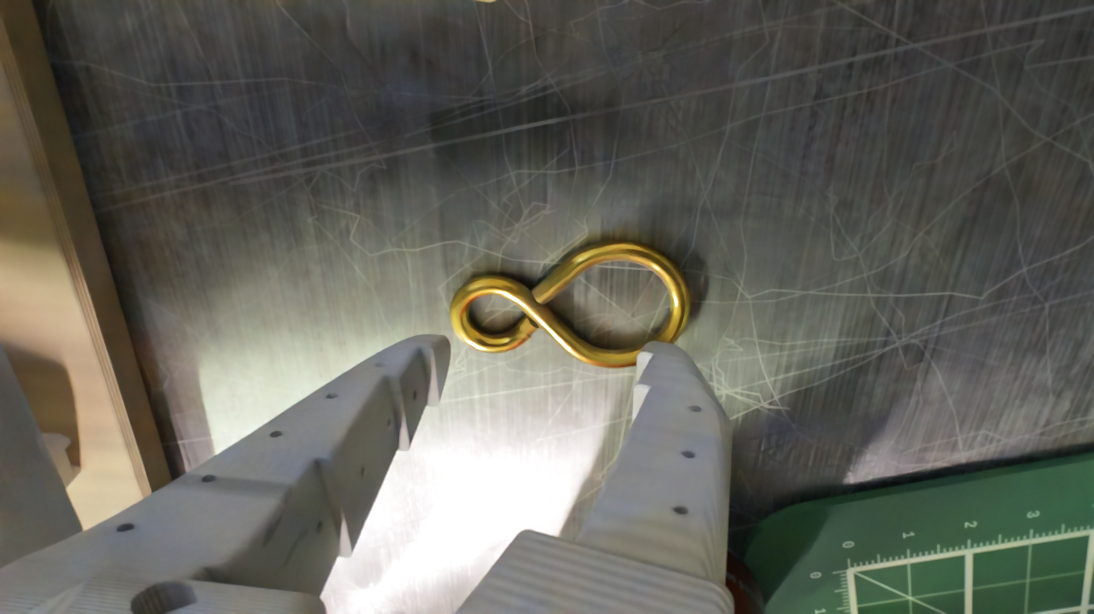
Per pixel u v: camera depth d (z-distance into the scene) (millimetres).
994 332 135
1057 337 135
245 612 51
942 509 153
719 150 119
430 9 110
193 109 119
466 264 131
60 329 128
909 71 112
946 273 129
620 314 135
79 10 112
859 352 138
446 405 147
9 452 95
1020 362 138
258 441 90
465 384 144
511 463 154
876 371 140
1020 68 112
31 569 67
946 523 155
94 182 126
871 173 121
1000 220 124
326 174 124
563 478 156
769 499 157
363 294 135
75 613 51
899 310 133
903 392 142
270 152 122
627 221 126
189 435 153
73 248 122
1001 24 109
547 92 116
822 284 131
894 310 133
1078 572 161
